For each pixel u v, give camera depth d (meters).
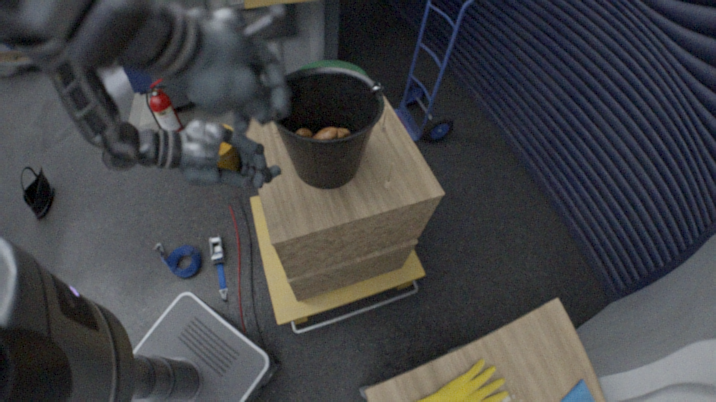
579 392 0.649
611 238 1.680
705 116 0.769
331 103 0.903
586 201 1.816
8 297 0.223
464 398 0.636
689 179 1.032
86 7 0.137
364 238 1.026
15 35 0.192
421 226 1.142
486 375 0.660
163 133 0.520
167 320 1.153
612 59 1.326
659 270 1.328
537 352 0.714
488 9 2.108
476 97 2.574
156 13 0.217
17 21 0.120
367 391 0.634
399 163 1.004
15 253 0.258
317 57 2.213
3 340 0.196
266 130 1.017
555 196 2.049
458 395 0.636
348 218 0.872
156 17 0.216
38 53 0.212
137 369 0.694
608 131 1.527
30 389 0.205
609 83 1.413
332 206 0.887
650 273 1.417
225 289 1.524
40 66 0.224
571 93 1.697
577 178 1.848
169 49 0.251
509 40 2.046
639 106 1.267
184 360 1.077
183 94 2.012
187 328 1.151
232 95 0.343
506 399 0.647
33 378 0.210
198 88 0.315
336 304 1.440
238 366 1.107
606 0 1.146
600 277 1.792
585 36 1.437
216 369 1.087
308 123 0.934
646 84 1.163
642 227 1.444
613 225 1.647
